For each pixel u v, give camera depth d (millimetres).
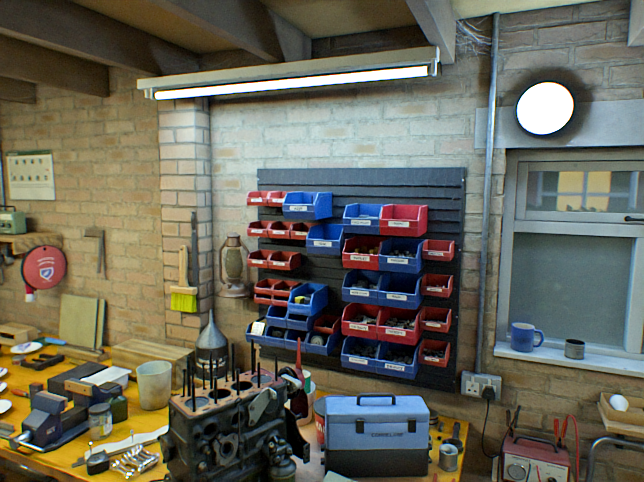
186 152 2067
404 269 1627
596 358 1625
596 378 1588
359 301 1715
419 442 1431
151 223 2344
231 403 1227
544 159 1663
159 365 1960
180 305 2115
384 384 1917
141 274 2415
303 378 1450
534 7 1523
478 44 1620
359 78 1546
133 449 1582
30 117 2631
